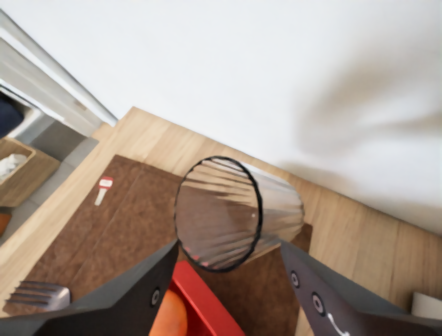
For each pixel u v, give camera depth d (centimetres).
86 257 26.5
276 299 23.1
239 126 25.2
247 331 22.1
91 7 19.1
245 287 23.8
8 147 129.6
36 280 25.9
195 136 33.9
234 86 18.7
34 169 124.0
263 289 23.6
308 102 16.0
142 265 8.3
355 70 12.1
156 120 36.0
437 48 9.7
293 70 14.1
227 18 13.1
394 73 11.3
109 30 20.7
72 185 31.6
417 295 21.4
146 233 27.3
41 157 124.2
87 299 6.3
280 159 27.9
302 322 22.4
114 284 7.0
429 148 14.7
